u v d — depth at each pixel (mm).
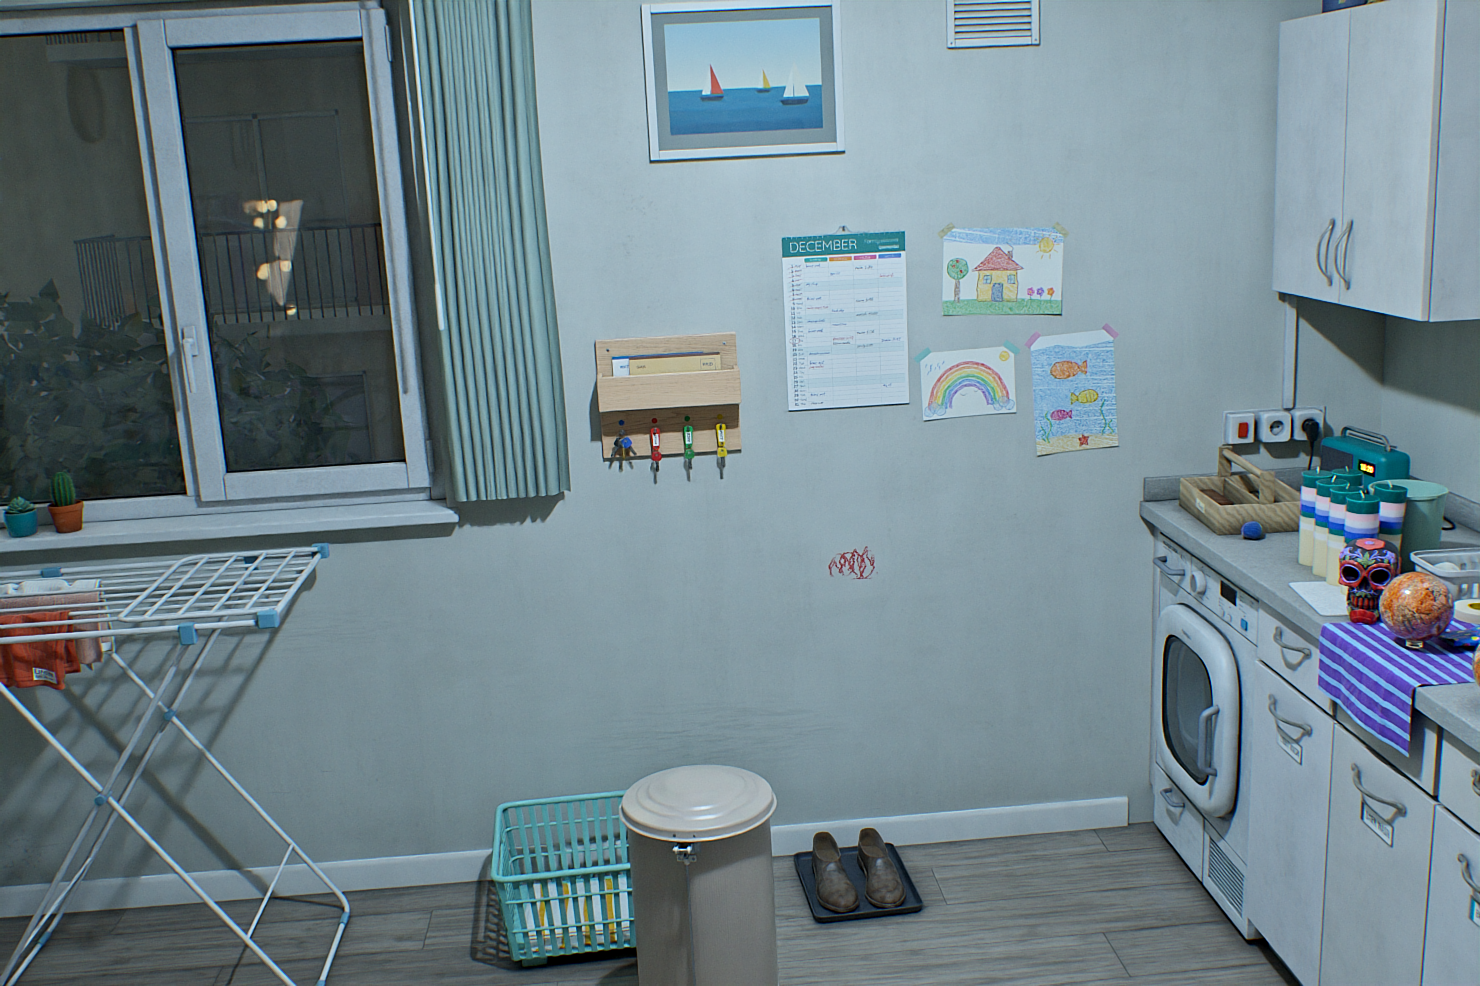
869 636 3775
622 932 3384
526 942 3356
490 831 3810
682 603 3711
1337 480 3031
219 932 3619
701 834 2831
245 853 3766
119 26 3373
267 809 3743
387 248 3519
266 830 3756
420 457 3643
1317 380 3720
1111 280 3614
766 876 2957
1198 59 3508
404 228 3512
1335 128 3234
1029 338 3629
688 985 2921
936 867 3778
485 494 3535
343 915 3639
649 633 3722
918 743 3856
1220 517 3380
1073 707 3870
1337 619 2777
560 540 3646
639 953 3004
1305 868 2947
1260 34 3506
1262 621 3084
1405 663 2530
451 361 3462
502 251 3401
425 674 3696
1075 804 3926
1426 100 2855
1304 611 2834
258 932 3611
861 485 3680
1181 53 3501
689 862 2843
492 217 3382
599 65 3393
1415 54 2882
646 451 3600
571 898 3626
